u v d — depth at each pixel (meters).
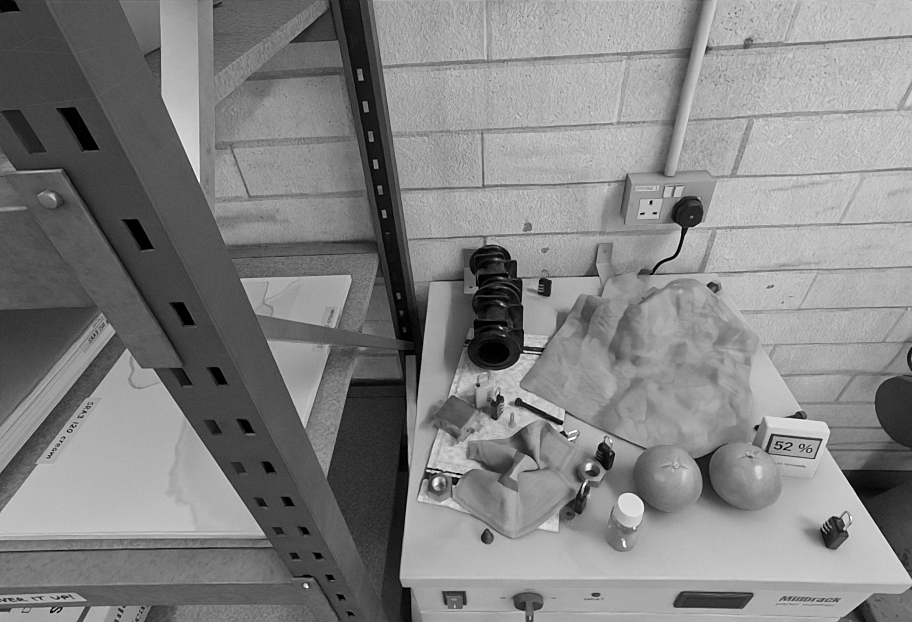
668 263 1.015
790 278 1.032
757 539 0.586
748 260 1.005
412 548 0.601
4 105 0.190
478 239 0.991
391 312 1.027
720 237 0.971
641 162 0.875
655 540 0.591
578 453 0.686
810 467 0.632
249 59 0.428
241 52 0.425
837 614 0.640
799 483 0.635
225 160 0.891
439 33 0.749
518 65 0.776
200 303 0.254
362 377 1.270
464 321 0.906
